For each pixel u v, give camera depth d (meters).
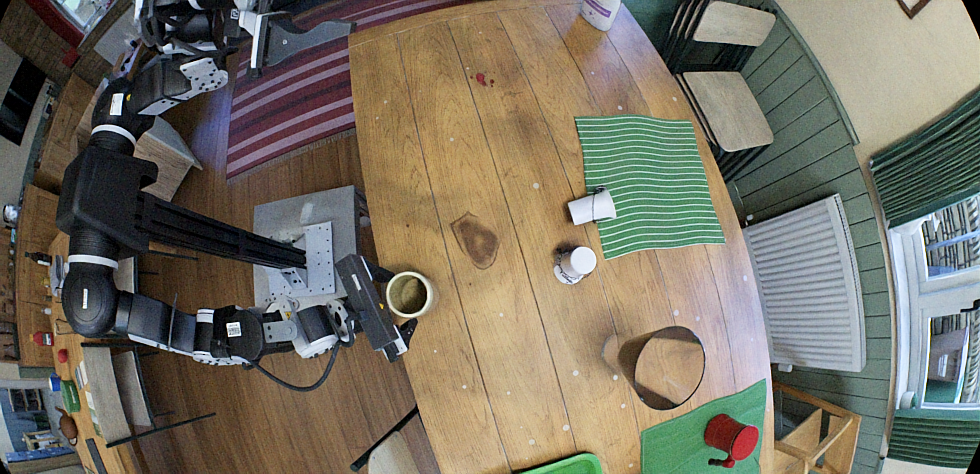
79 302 0.173
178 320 0.335
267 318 0.332
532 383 0.597
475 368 0.602
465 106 0.706
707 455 0.553
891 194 0.446
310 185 1.470
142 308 0.273
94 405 0.475
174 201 1.460
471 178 0.673
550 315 0.622
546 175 0.676
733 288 0.631
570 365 0.603
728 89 0.991
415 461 1.232
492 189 0.669
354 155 1.498
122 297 0.249
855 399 0.631
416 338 0.612
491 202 0.664
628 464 0.558
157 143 1.086
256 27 0.165
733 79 1.004
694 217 0.661
